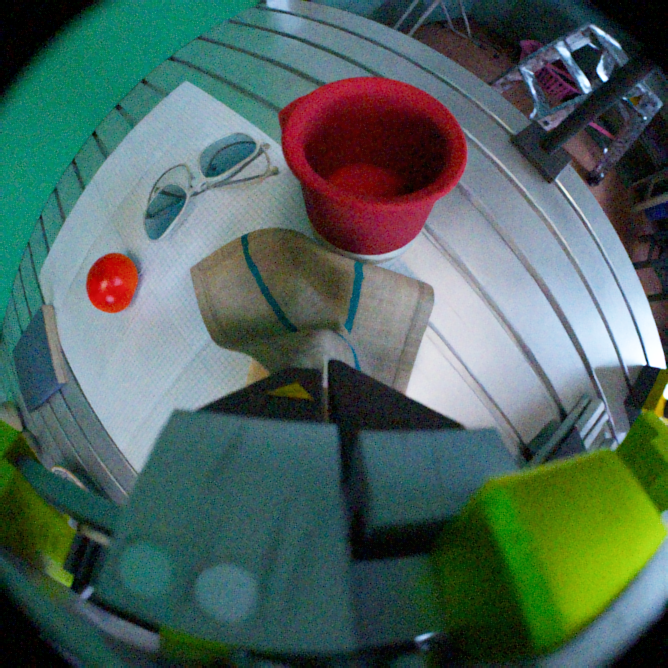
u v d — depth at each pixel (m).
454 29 0.821
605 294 0.195
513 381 0.206
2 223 0.141
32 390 0.211
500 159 0.190
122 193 0.205
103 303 0.173
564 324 0.208
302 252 0.192
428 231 0.209
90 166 0.204
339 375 0.081
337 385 0.072
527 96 0.879
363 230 0.133
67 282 0.216
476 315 0.203
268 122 0.196
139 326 0.214
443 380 0.208
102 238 0.210
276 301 0.206
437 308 0.204
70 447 0.235
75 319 0.218
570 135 0.133
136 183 0.204
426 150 0.128
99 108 0.174
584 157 0.894
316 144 0.131
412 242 0.183
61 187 0.207
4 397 0.245
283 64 0.190
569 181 0.187
